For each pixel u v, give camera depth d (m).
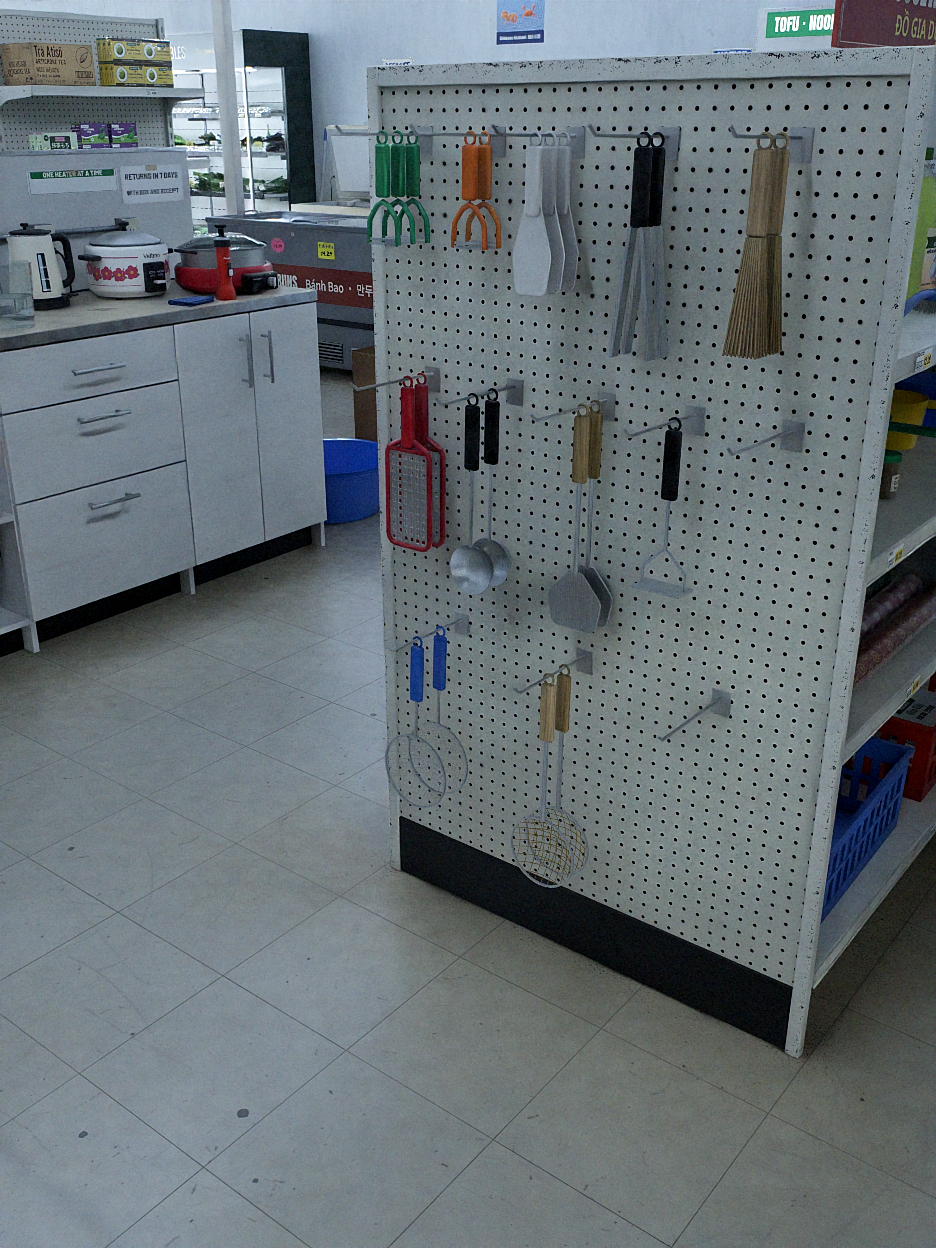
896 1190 1.726
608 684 1.980
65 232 3.833
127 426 3.515
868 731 1.959
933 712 2.597
